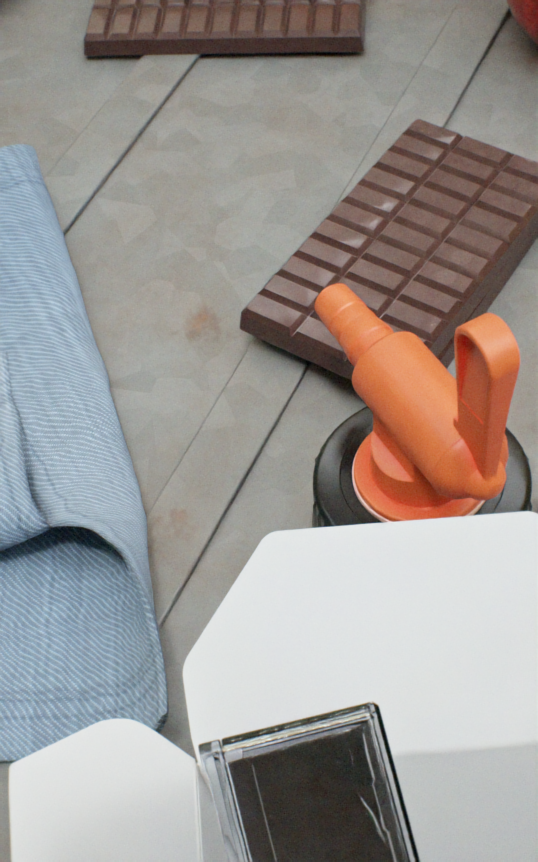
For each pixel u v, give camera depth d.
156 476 0.501
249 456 0.499
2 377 0.513
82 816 0.300
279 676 0.333
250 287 0.555
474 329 0.365
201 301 0.552
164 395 0.524
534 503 0.482
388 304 0.519
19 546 0.483
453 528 0.325
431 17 0.655
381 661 0.332
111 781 0.313
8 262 0.542
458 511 0.438
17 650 0.456
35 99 0.638
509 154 0.564
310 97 0.624
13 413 0.499
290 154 0.602
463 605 0.329
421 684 0.333
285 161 0.599
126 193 0.594
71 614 0.462
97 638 0.454
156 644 0.419
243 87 0.632
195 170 0.600
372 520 0.444
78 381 0.505
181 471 0.498
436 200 0.548
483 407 0.382
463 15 0.649
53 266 0.539
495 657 0.331
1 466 0.474
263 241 0.570
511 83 0.621
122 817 0.310
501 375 0.366
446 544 0.326
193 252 0.569
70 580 0.472
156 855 0.313
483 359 0.372
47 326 0.520
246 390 0.518
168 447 0.508
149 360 0.535
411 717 0.334
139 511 0.470
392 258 0.531
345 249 0.538
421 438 0.411
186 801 0.329
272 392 0.517
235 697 0.334
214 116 0.621
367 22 0.656
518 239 0.539
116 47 0.646
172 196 0.591
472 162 0.561
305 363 0.524
